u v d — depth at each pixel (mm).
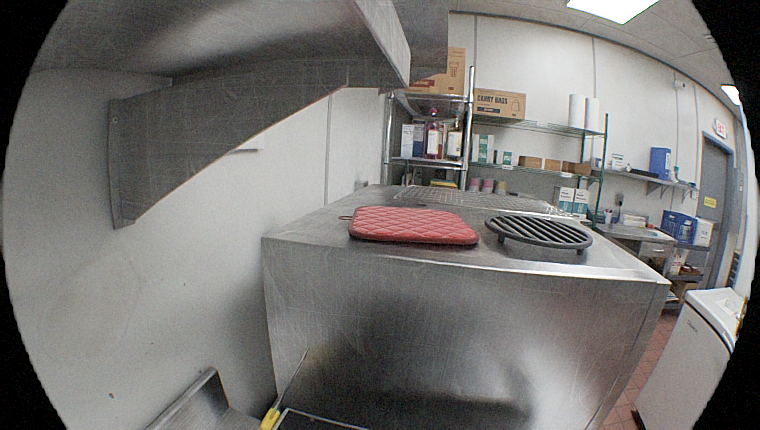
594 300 297
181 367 353
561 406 334
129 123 231
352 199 670
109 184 238
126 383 244
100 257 230
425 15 801
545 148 2490
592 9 1622
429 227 425
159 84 283
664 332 1850
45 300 144
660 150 2014
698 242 1828
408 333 355
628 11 1377
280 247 367
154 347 305
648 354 1623
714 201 2140
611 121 2273
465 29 2408
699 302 817
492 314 327
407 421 390
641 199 2337
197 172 221
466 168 1567
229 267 477
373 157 1464
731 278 1878
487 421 362
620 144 2295
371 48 232
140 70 236
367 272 348
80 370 173
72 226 191
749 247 623
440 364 356
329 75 183
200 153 216
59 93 143
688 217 1981
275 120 197
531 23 2251
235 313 498
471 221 530
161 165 229
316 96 187
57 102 144
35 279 132
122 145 239
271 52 241
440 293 335
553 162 2099
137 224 285
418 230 406
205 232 412
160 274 325
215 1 128
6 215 82
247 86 196
